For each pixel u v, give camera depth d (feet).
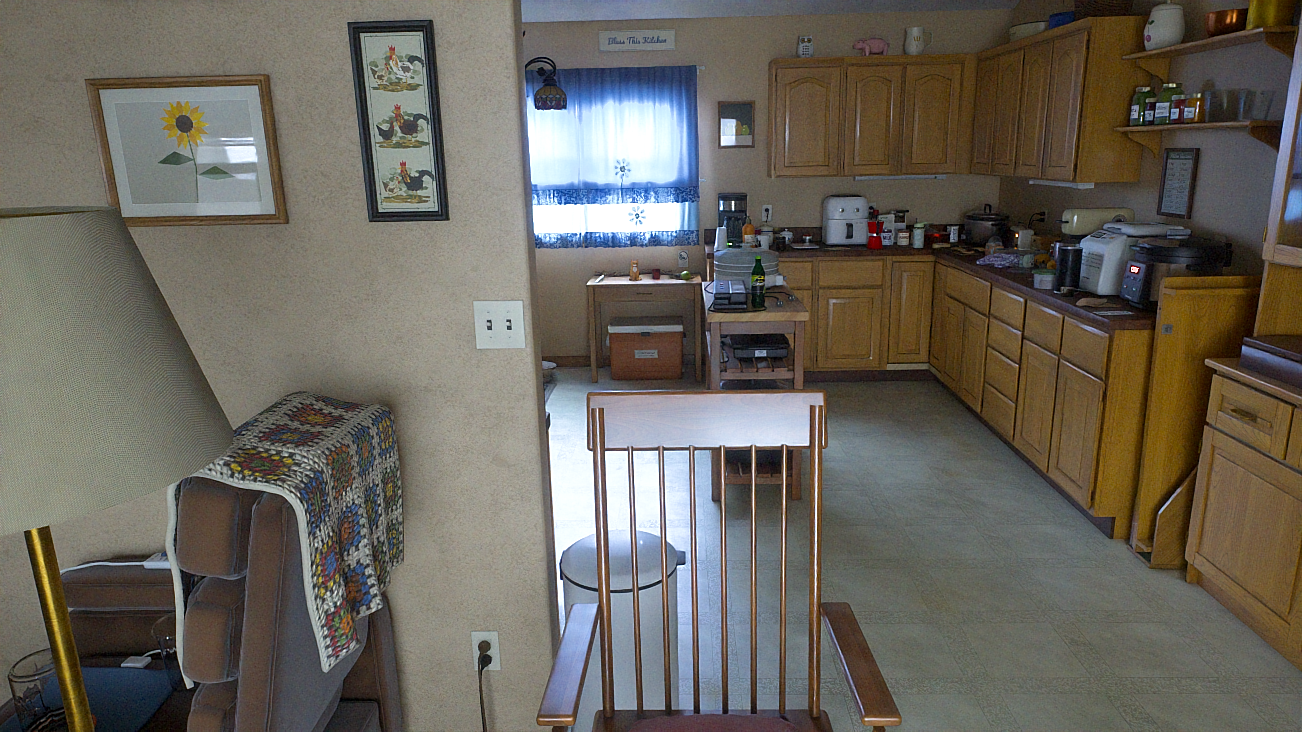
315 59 5.958
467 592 6.992
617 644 6.715
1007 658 8.661
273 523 4.315
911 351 18.515
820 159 18.371
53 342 2.463
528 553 6.886
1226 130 11.326
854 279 18.042
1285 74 10.207
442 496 6.779
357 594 5.166
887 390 18.191
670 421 5.918
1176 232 10.761
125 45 5.970
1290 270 9.010
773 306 12.308
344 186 6.177
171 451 2.712
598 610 5.762
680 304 20.357
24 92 6.072
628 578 6.621
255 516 4.317
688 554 11.037
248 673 4.509
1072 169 13.538
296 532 4.428
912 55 17.776
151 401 2.685
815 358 18.576
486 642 7.051
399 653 7.157
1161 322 10.059
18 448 2.378
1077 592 9.895
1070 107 13.572
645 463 14.274
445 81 5.971
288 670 4.694
